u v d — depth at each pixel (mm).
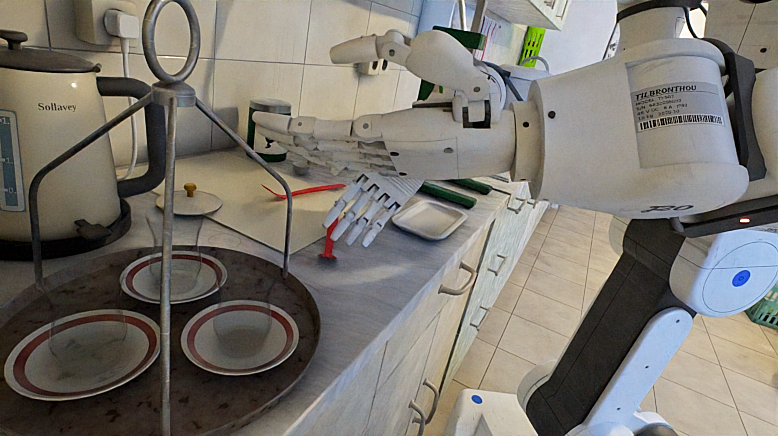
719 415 1819
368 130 267
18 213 469
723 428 1751
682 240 663
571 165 250
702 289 638
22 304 408
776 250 634
